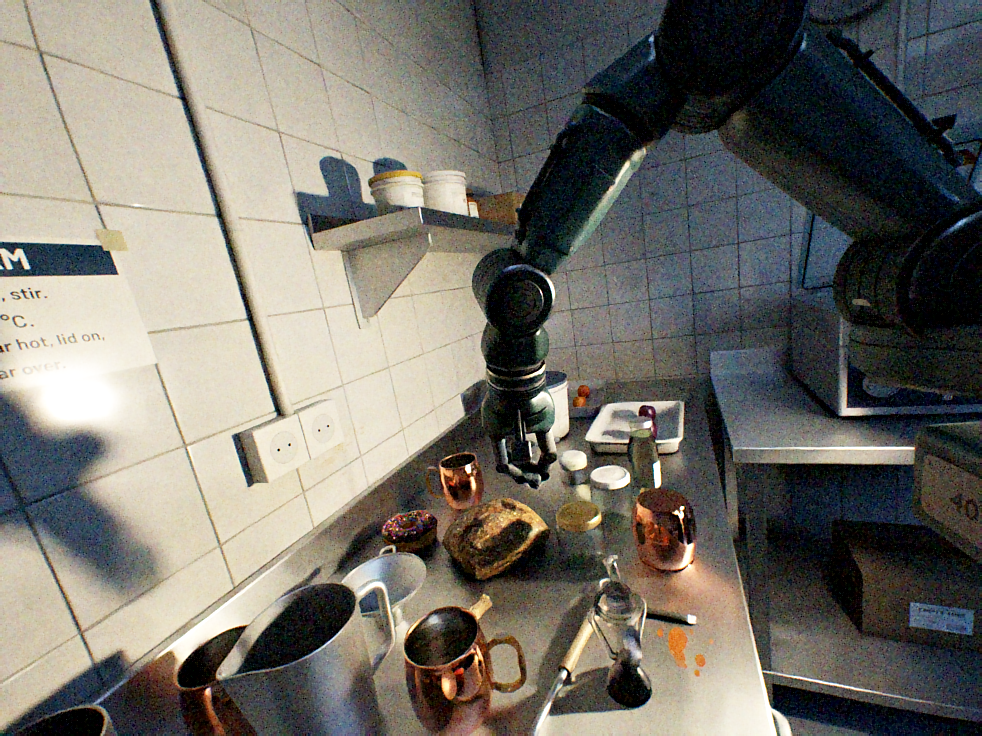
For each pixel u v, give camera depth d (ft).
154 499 1.764
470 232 2.959
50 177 1.549
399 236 2.612
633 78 0.986
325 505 2.581
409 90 3.733
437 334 3.911
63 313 1.544
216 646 1.699
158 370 1.812
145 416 1.753
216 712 1.471
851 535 4.329
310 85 2.691
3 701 1.361
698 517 2.486
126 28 1.802
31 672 1.427
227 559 2.021
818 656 3.843
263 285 2.288
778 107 0.936
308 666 1.296
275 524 2.263
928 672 3.586
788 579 4.744
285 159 2.488
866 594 3.878
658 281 5.269
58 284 1.538
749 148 1.046
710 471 2.985
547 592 2.086
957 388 0.959
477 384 4.609
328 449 2.484
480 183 5.013
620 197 5.172
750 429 3.559
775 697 4.195
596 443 3.542
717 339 5.207
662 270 5.220
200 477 1.932
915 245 0.951
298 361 2.466
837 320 3.264
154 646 1.740
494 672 1.699
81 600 1.548
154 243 1.827
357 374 2.911
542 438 1.527
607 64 4.863
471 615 1.580
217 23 2.164
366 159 3.144
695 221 4.960
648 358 5.556
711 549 2.201
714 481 2.847
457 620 1.662
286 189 2.467
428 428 3.677
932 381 0.996
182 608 1.837
